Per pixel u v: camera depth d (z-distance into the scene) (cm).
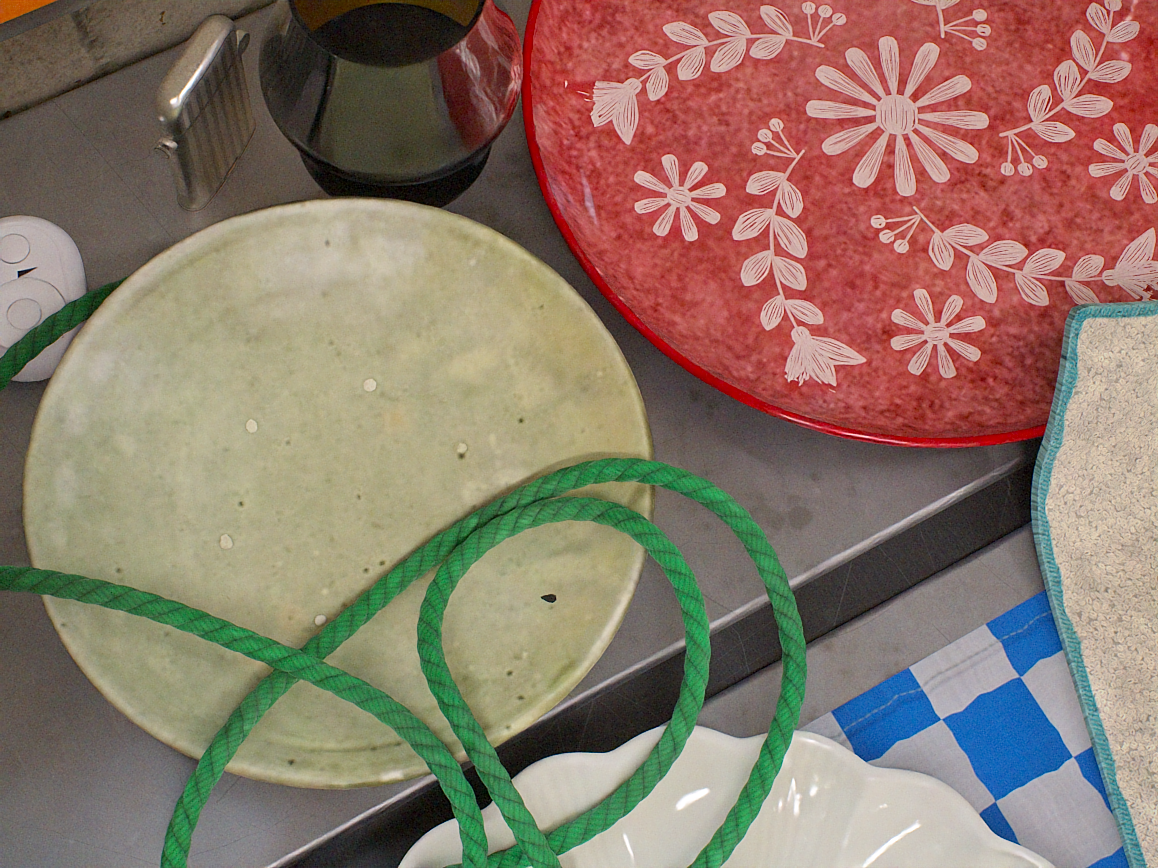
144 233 70.6
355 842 63.8
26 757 63.8
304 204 66.7
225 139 69.7
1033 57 74.2
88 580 60.6
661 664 66.4
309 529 65.5
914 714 65.6
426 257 67.1
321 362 67.1
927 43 74.2
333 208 66.8
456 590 64.5
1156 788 64.7
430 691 62.4
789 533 67.8
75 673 64.8
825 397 68.6
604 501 63.2
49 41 81.8
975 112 73.2
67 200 70.9
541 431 66.0
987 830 61.4
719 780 62.4
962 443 66.3
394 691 62.5
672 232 70.8
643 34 73.7
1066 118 73.3
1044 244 71.4
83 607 61.8
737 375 68.4
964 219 71.6
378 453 66.5
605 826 61.2
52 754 63.8
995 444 66.5
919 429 67.6
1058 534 67.4
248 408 66.4
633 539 63.1
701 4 74.3
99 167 71.5
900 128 72.8
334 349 67.1
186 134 66.4
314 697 62.3
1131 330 65.6
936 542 68.4
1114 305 65.2
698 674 61.5
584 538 64.0
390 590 63.9
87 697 64.5
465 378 66.9
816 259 70.7
